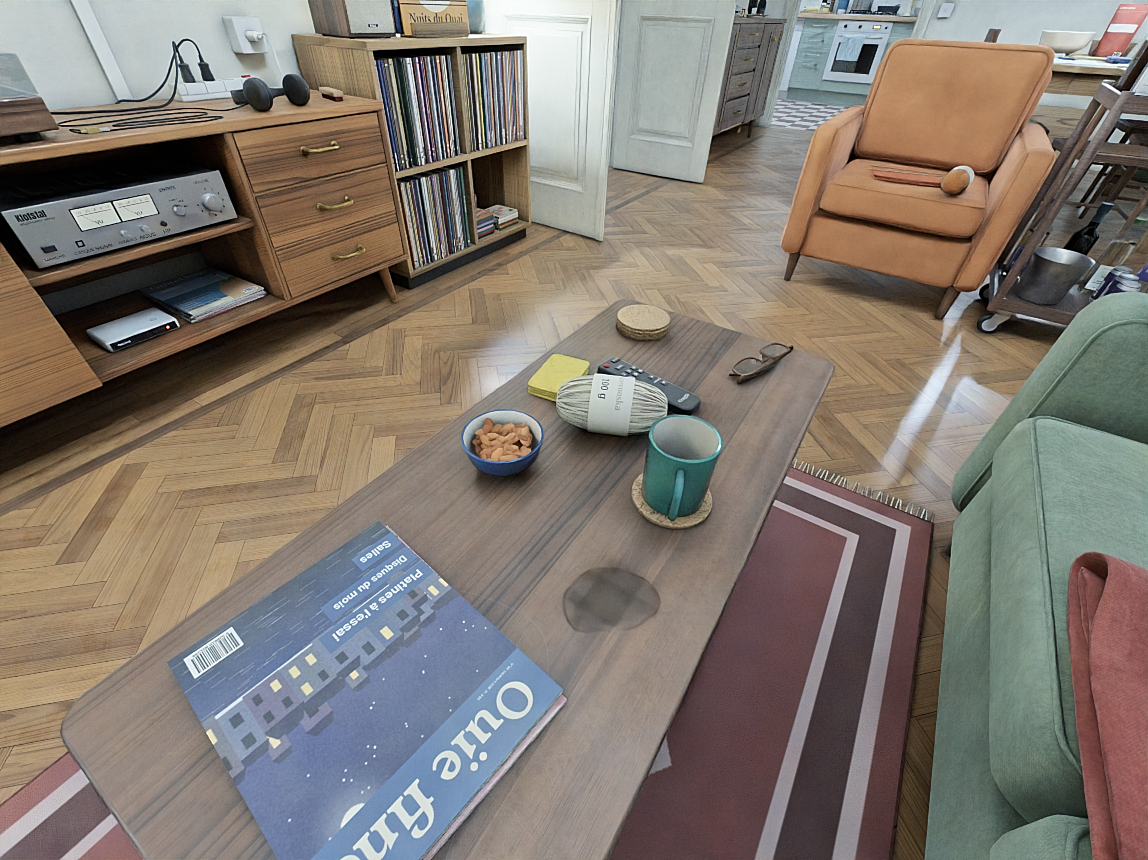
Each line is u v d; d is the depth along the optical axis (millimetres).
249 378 1535
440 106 1813
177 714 422
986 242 1717
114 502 1151
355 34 1536
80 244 1104
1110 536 595
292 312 1861
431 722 411
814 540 1118
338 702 420
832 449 1362
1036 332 1909
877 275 2284
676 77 3115
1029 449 743
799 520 1160
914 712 853
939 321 1955
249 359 1615
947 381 1634
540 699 427
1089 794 389
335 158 1481
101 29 1298
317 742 397
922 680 894
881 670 900
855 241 1944
